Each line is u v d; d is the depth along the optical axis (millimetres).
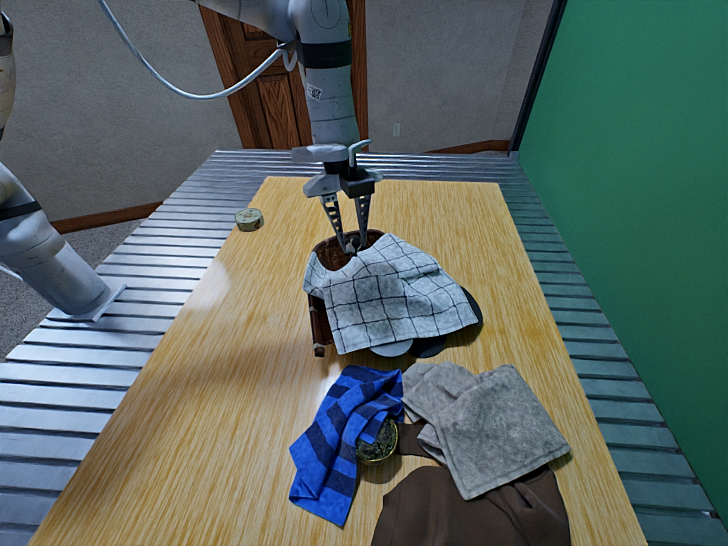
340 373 566
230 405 526
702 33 473
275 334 626
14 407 529
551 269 759
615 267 635
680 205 497
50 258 571
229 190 1032
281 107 2300
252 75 449
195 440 487
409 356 589
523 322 644
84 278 632
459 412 464
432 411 497
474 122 2893
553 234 866
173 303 694
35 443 488
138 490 441
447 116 2747
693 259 471
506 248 811
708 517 428
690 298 473
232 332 630
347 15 386
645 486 444
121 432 496
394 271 618
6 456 486
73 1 1547
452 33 2306
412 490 427
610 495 434
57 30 1590
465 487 422
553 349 598
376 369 559
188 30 1769
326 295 587
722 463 418
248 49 2006
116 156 2036
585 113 761
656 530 410
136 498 435
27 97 1708
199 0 354
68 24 1590
